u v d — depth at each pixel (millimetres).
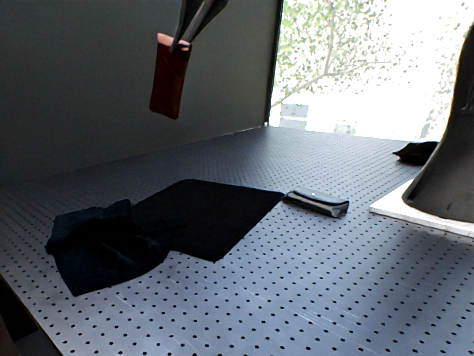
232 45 1549
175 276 613
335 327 479
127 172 1225
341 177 1066
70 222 836
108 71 1219
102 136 1308
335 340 457
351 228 749
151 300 554
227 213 845
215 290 570
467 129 676
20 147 1128
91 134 1275
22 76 1047
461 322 476
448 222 716
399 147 1360
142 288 585
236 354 444
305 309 516
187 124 1566
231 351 449
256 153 1383
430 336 456
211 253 673
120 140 1368
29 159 1164
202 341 467
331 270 607
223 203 905
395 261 623
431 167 760
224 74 1590
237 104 1731
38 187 1118
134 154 1441
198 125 1614
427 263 612
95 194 1030
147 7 1217
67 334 492
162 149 1528
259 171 1160
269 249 684
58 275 635
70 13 1063
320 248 678
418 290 544
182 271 627
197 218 826
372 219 784
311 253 662
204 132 1659
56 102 1145
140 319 514
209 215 839
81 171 1266
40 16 1014
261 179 1082
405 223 758
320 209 825
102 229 744
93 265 654
